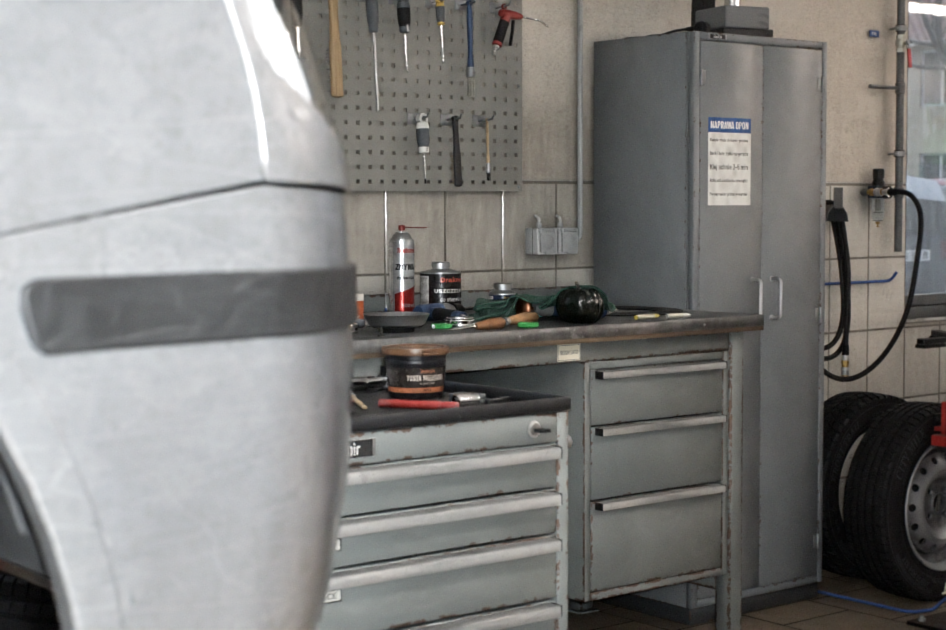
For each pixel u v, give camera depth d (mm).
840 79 5619
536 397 2641
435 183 4567
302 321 1055
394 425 2383
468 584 2484
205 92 993
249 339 1023
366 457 2360
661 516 4241
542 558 2571
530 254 4815
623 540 4163
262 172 1025
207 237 999
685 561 4301
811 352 4955
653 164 4737
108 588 953
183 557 996
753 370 4803
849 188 5670
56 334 920
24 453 910
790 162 4860
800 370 4929
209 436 1006
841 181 5646
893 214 5821
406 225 4540
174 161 980
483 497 2510
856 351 5732
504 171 4714
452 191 4631
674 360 4244
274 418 1045
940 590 4954
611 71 4854
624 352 4135
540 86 4812
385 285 4508
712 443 4343
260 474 1038
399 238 4335
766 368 4837
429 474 2396
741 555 4423
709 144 4650
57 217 926
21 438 908
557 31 4842
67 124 931
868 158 5727
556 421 2576
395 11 4459
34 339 911
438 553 2451
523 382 4234
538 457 2521
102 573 949
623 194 4836
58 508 927
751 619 4781
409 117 4501
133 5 958
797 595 4985
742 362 4392
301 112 1051
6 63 904
